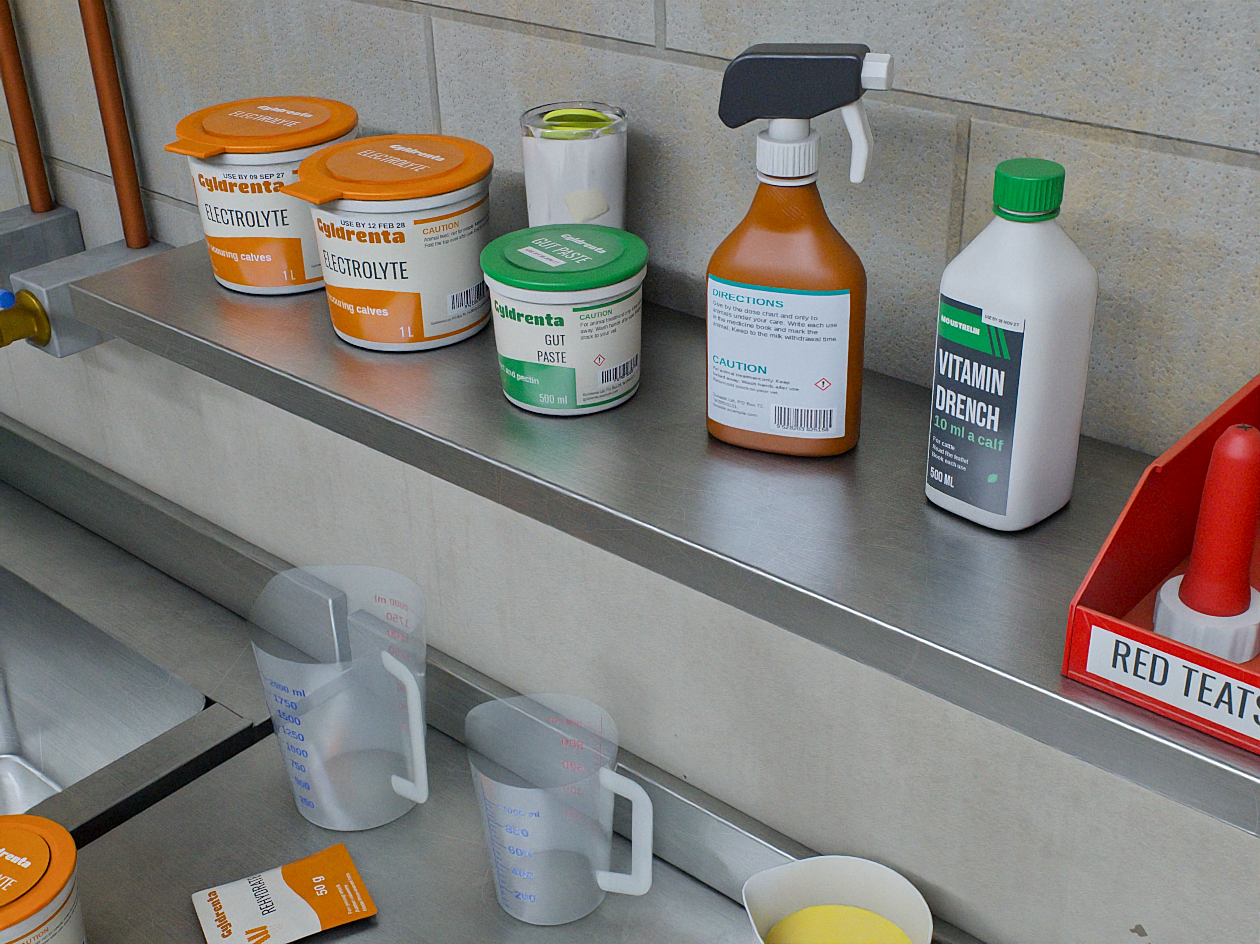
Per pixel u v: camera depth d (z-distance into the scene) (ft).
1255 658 2.346
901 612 2.499
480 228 3.411
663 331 3.503
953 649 2.408
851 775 3.828
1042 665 2.366
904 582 2.576
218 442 5.272
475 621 4.660
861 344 2.885
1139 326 2.864
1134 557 2.408
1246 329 2.733
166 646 5.362
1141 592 2.482
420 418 3.153
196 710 5.202
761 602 2.642
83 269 4.806
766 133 2.769
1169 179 2.722
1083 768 3.342
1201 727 2.215
